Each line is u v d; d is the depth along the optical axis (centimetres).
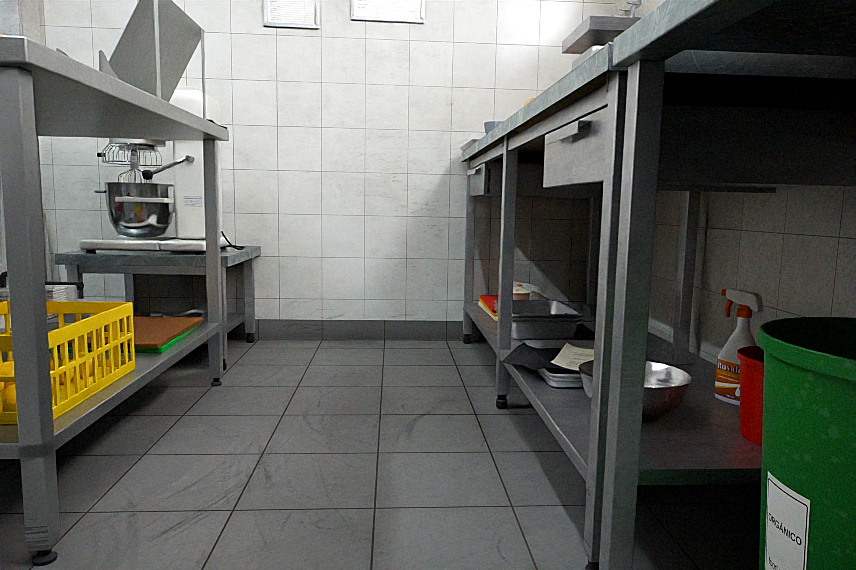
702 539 123.2
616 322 92.8
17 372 104.9
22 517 126.2
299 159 284.7
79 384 127.2
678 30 71.5
